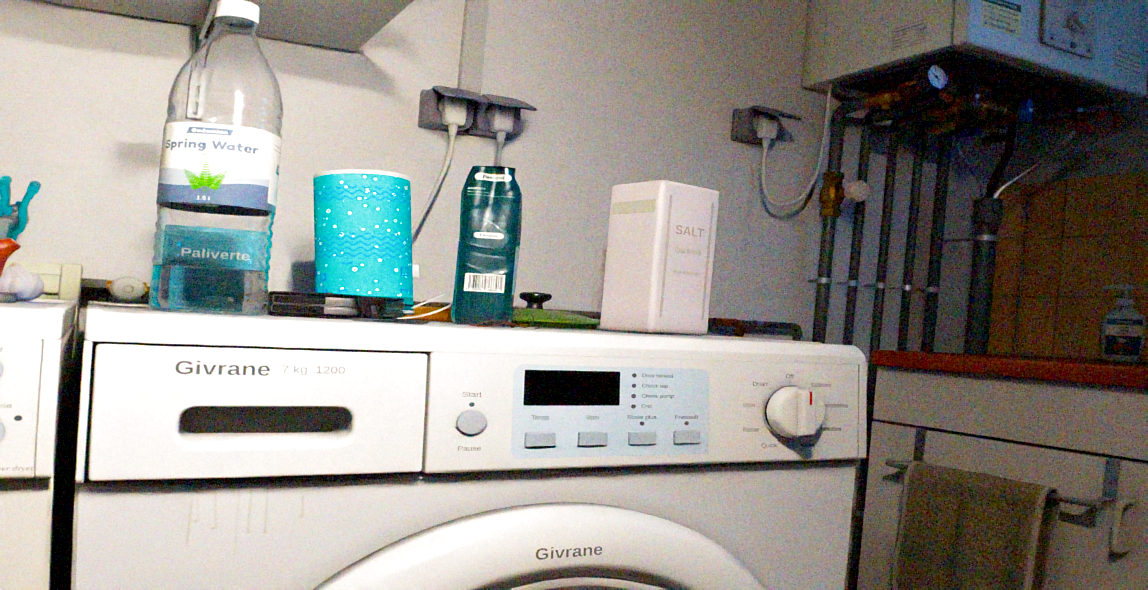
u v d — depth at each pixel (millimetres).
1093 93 1518
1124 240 1713
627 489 705
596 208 1445
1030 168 1670
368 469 601
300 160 1234
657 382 709
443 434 627
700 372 729
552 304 1417
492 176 877
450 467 627
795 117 1486
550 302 1416
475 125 1309
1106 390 1127
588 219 1440
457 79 1330
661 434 708
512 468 649
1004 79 1461
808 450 776
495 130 1298
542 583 630
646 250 896
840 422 795
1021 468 1224
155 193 1153
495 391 646
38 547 522
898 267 1754
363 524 611
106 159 1124
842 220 1683
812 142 1642
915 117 1628
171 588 557
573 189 1425
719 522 747
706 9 1524
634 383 700
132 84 1133
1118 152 1740
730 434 739
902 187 1749
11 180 1015
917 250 1776
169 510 555
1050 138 1874
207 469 556
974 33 1312
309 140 1238
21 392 511
